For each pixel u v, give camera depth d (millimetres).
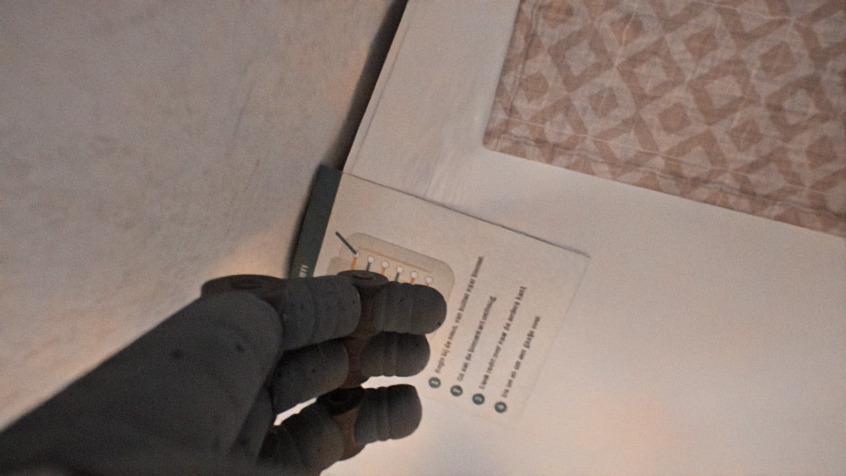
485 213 152
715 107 135
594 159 143
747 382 151
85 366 81
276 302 56
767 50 130
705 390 153
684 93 135
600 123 140
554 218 149
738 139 136
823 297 142
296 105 119
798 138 133
